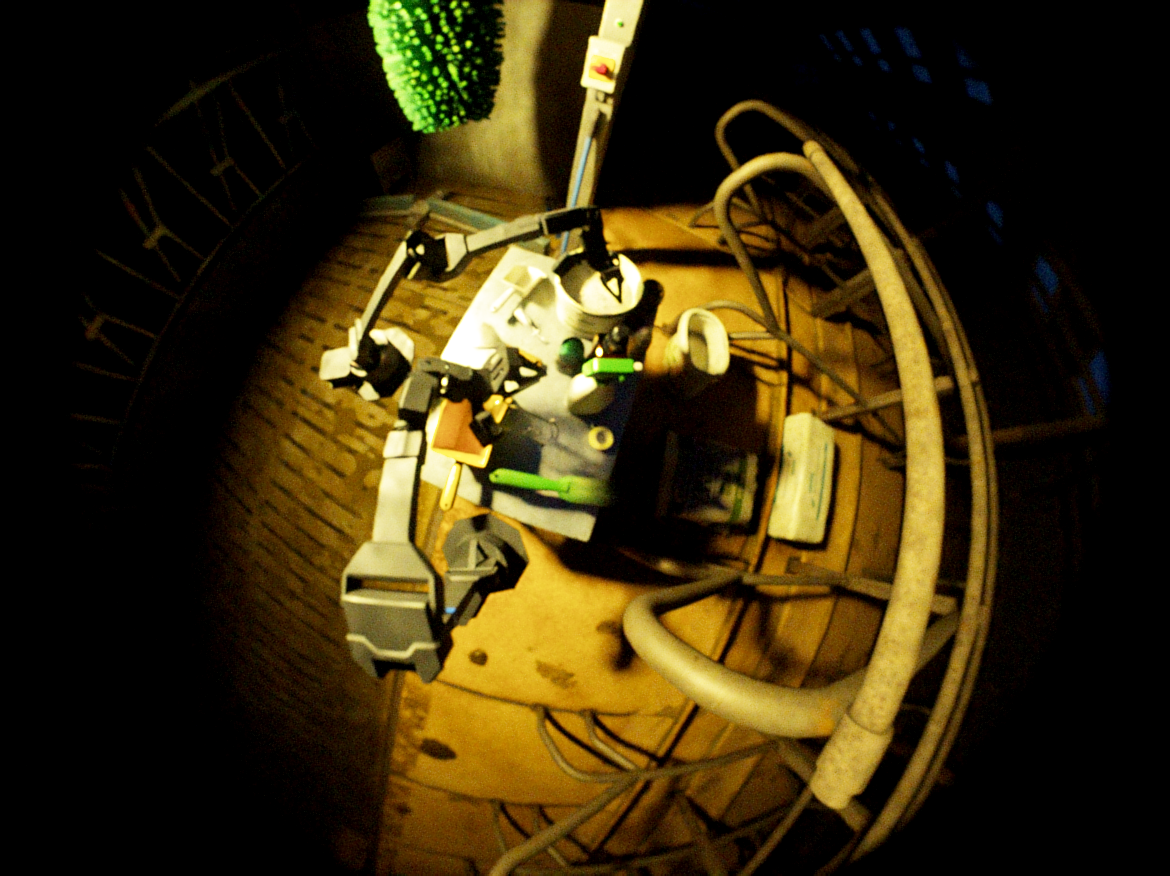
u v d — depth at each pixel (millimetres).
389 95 862
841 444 1659
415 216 1481
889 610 116
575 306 563
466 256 381
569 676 972
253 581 766
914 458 148
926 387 149
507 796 616
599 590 1115
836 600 1260
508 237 392
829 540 1447
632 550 936
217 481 823
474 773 648
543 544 1122
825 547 1426
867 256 239
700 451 1086
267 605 761
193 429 778
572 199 923
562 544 1137
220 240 640
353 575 158
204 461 801
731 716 144
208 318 753
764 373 1554
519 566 551
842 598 1376
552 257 1489
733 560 1279
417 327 1419
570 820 287
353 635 128
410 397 261
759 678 1110
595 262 491
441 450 516
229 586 674
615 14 245
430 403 276
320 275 1334
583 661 1007
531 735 816
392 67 300
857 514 1572
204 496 749
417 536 1185
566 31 565
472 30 289
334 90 689
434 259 359
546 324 700
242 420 980
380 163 1223
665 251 1642
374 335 521
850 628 1335
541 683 929
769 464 1386
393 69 318
